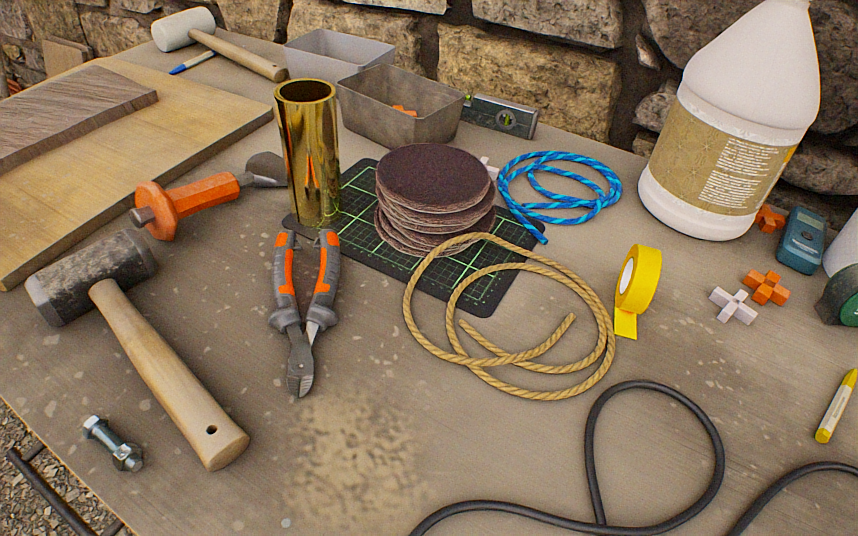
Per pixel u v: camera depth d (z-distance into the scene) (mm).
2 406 1192
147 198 495
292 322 438
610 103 798
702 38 665
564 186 652
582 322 482
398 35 923
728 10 626
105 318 448
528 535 336
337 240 511
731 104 473
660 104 745
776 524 343
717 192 535
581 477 369
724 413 414
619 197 633
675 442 393
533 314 485
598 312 483
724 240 592
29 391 386
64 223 515
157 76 793
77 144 632
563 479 367
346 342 447
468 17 870
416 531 325
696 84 502
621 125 841
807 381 442
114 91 706
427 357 441
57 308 418
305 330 441
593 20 726
